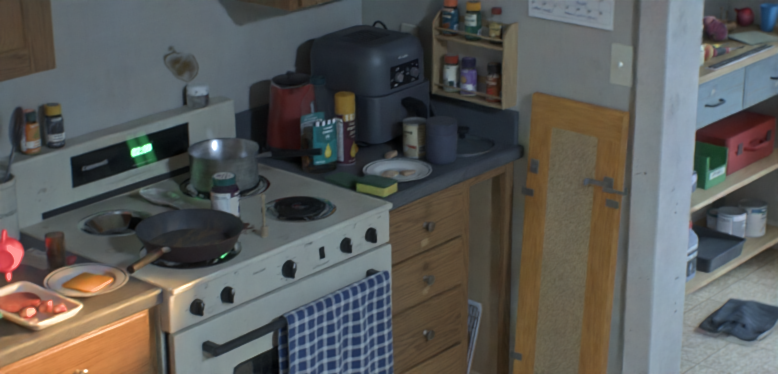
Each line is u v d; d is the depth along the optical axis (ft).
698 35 13.293
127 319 11.051
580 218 13.866
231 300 11.564
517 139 14.331
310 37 14.819
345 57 14.057
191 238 11.973
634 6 13.100
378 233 12.861
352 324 12.492
